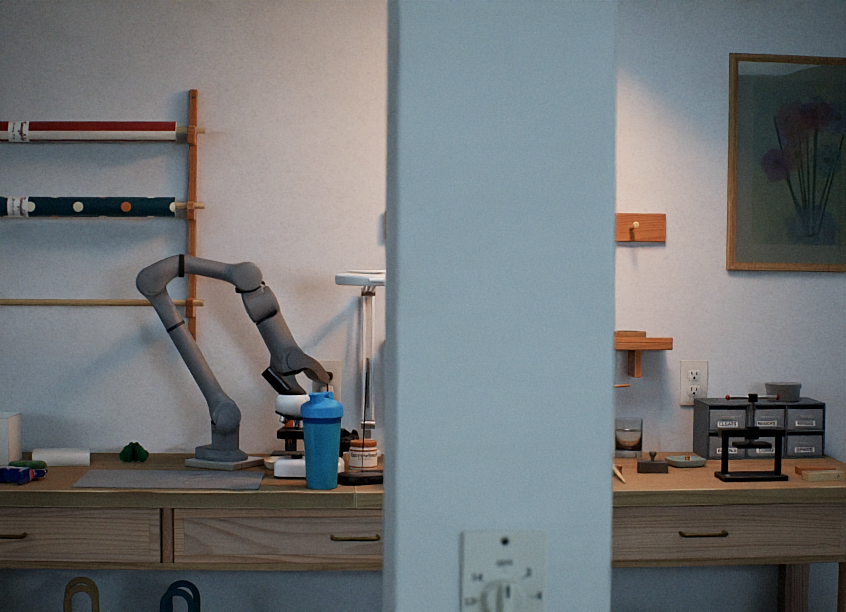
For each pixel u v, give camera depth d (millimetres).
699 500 3677
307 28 4213
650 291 4297
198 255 4212
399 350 1396
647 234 4273
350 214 4236
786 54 4303
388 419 1500
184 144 4201
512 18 1394
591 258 1405
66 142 4179
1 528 3595
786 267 4301
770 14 4296
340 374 4242
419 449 1400
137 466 3959
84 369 4201
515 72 1395
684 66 4284
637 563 3717
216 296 4219
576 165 1402
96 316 4199
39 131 4076
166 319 3943
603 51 1400
